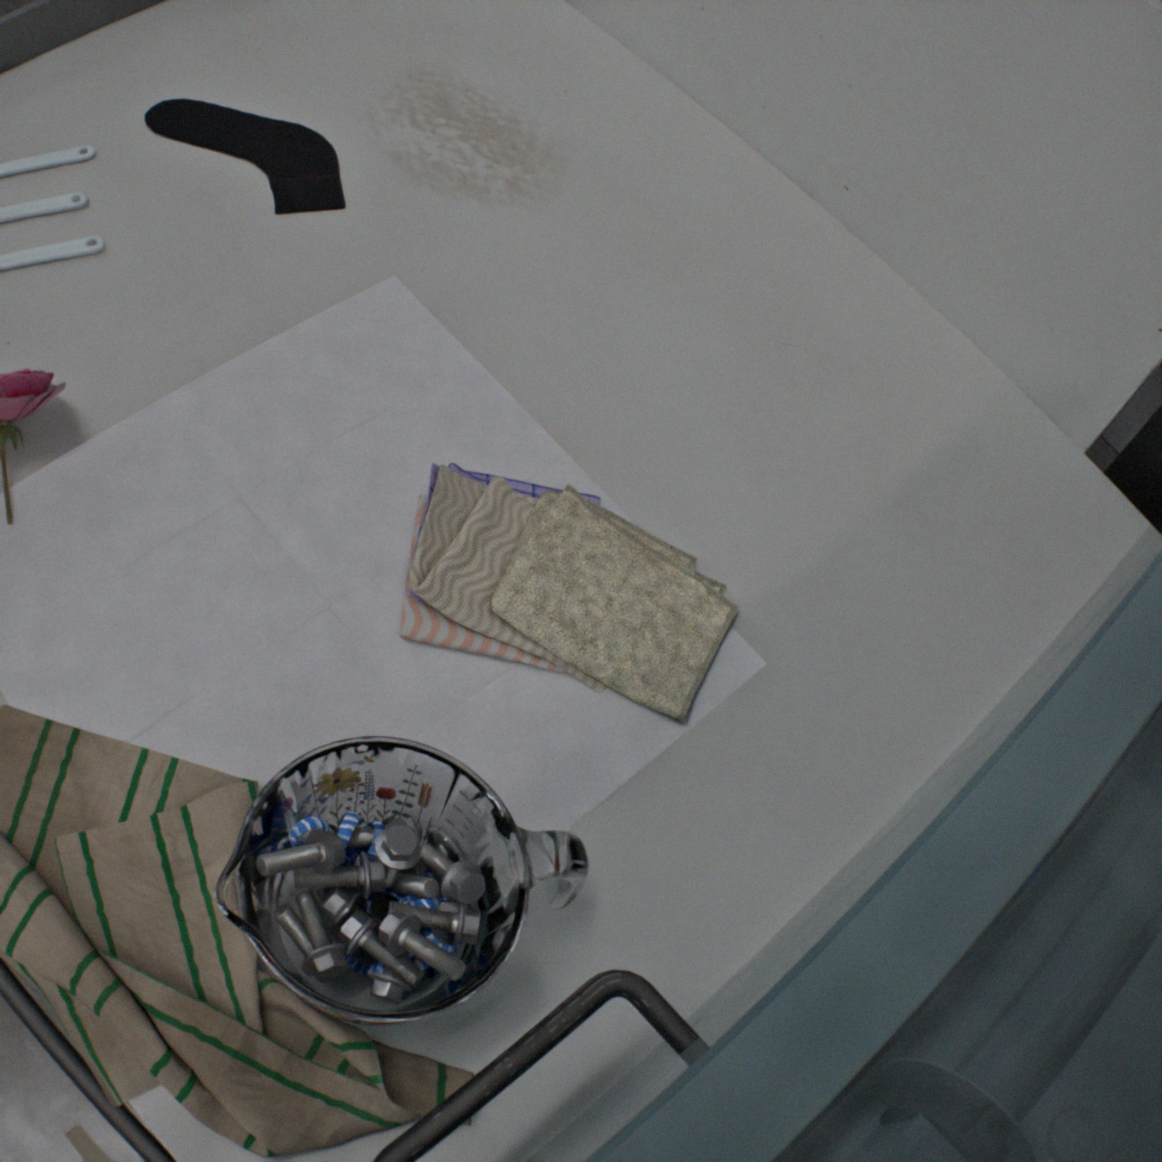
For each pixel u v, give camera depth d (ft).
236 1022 2.161
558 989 2.399
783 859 2.652
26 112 3.313
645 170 3.701
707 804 2.680
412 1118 2.167
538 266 3.382
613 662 2.731
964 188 3.357
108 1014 2.064
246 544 2.745
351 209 3.346
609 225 3.532
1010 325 3.502
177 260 3.121
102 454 2.774
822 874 2.653
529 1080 2.290
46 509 2.667
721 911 2.560
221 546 2.727
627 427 3.158
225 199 3.270
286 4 3.810
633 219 3.569
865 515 3.191
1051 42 2.842
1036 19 2.833
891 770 2.824
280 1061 2.166
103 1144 4.723
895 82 3.323
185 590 2.652
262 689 2.580
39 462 2.724
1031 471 3.426
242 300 3.097
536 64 3.878
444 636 2.702
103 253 3.082
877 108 3.429
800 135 3.715
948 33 3.080
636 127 3.807
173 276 3.091
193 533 2.727
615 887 2.537
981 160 3.255
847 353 3.484
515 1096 2.267
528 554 2.777
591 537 2.859
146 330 2.983
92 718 2.452
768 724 2.814
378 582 2.773
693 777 2.705
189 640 2.595
